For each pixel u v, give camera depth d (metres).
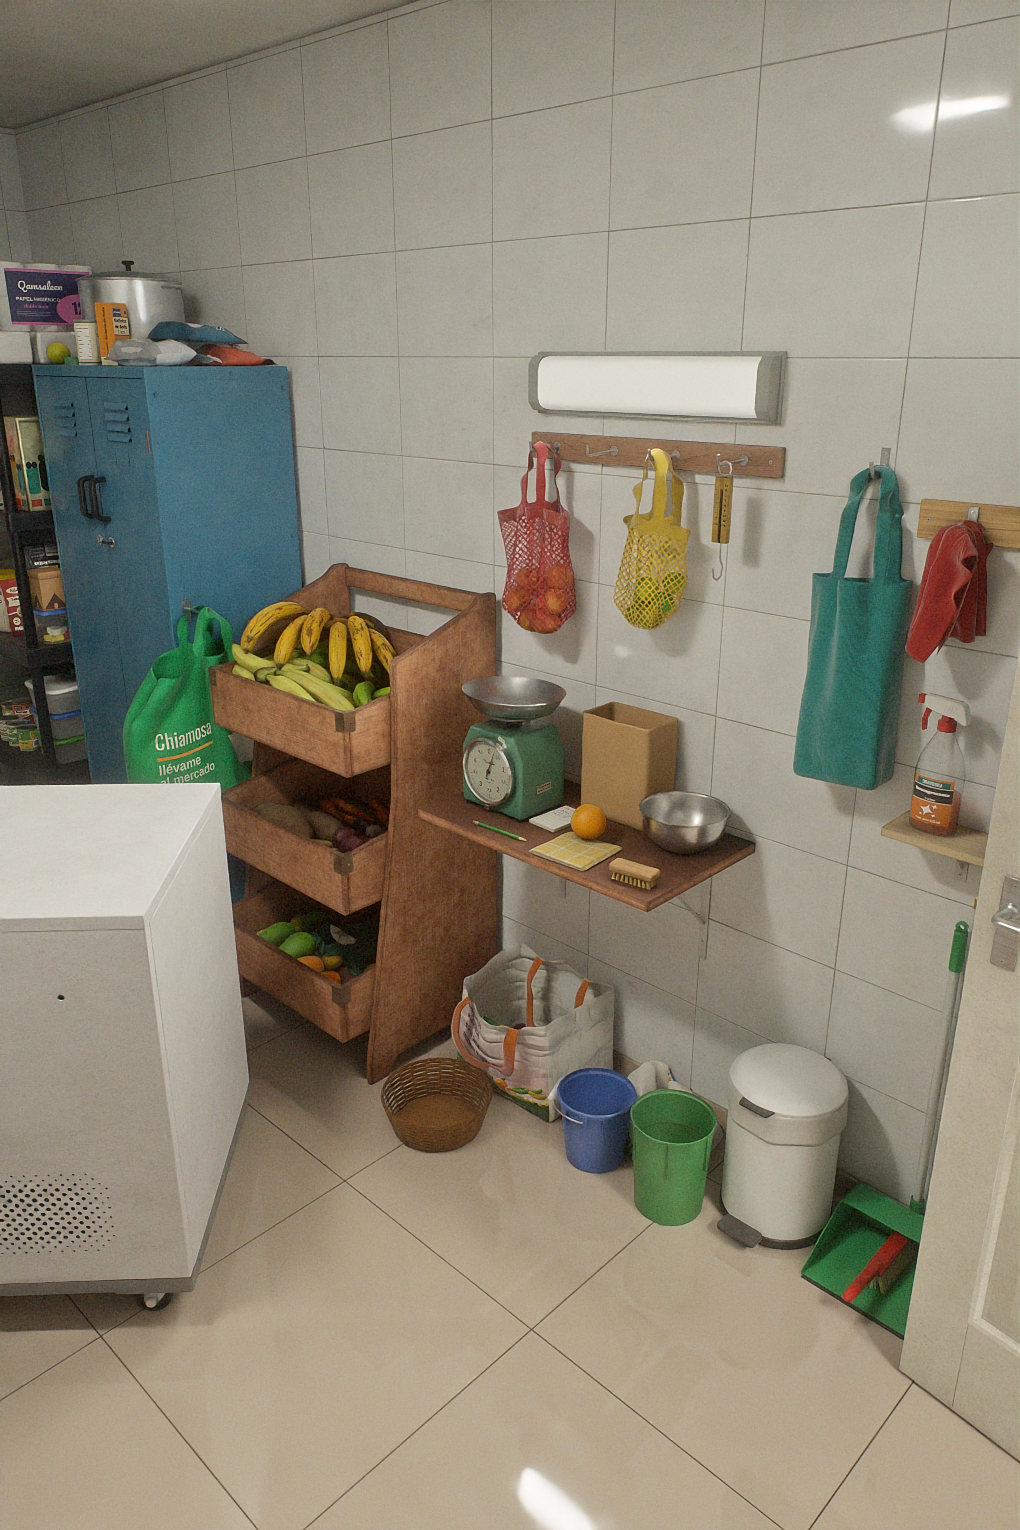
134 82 3.285
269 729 2.798
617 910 2.816
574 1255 2.360
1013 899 1.684
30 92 3.415
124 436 3.009
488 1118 2.785
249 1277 2.300
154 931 1.913
